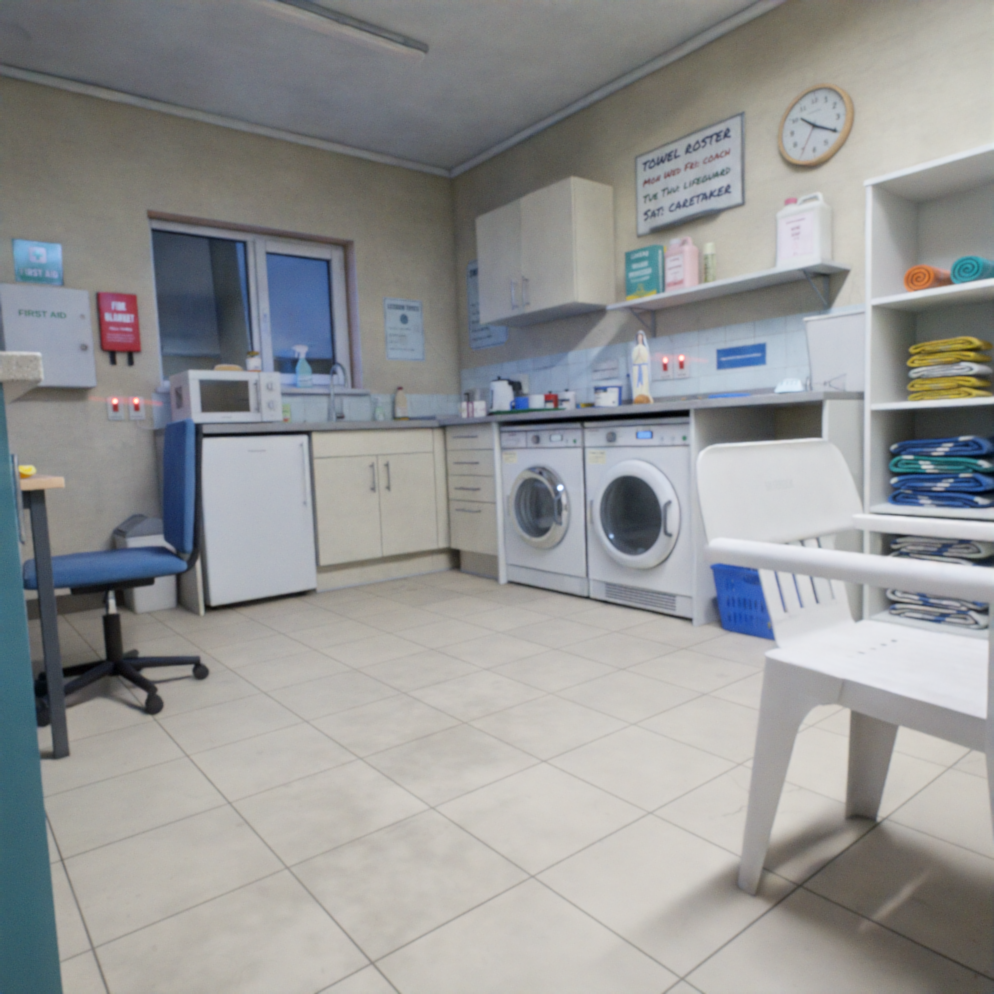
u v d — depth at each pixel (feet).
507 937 3.803
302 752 6.183
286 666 8.595
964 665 3.698
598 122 12.678
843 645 4.100
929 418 8.909
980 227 8.317
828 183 9.654
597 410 10.531
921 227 8.796
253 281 13.984
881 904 3.945
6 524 2.752
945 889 4.049
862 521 4.686
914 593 8.316
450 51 11.073
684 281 10.949
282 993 3.477
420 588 12.774
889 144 9.024
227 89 11.975
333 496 12.639
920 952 3.578
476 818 5.001
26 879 2.847
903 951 3.590
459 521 13.744
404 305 15.517
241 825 5.032
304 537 12.299
